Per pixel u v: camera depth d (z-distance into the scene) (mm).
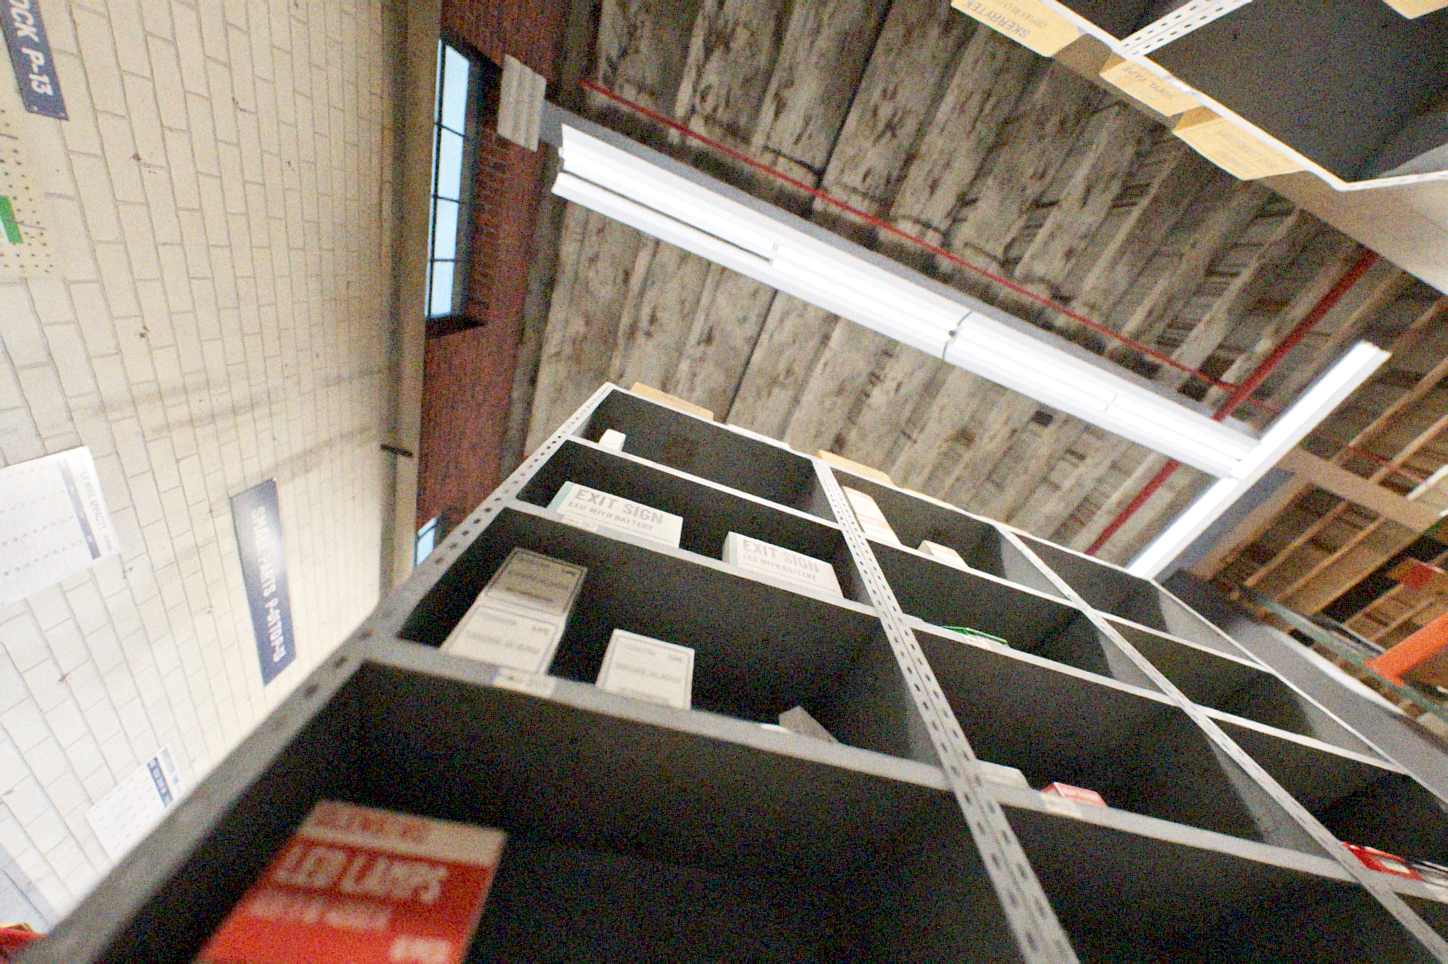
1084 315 4003
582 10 3040
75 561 1348
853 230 3675
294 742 484
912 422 4380
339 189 1801
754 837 769
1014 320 3454
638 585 960
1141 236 3707
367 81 1765
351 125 1760
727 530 1324
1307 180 2096
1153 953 998
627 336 3890
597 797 705
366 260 2055
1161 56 1217
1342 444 4187
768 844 781
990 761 1283
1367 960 790
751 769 670
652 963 693
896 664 912
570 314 3975
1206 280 3860
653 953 703
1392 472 4786
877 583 1092
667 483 1247
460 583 825
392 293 2290
